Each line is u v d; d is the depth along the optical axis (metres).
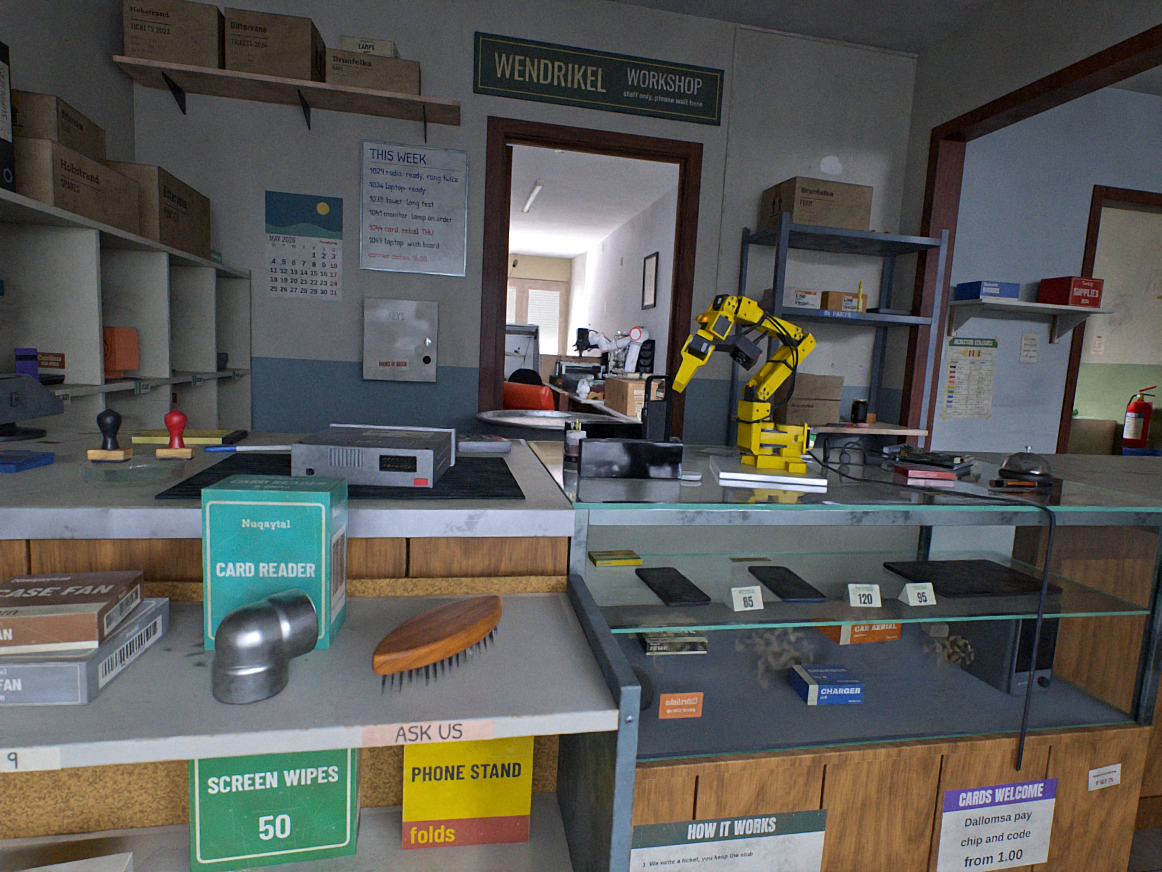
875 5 2.719
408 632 0.562
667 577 1.060
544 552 0.819
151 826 0.724
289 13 2.568
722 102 2.959
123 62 2.277
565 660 0.612
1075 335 3.496
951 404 3.408
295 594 0.550
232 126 2.579
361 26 2.625
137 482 0.800
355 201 2.704
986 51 2.706
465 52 2.715
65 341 1.527
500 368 3.046
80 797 0.705
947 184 2.976
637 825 0.897
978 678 1.188
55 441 1.051
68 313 1.520
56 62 2.020
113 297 1.867
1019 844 1.042
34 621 0.500
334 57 2.417
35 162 1.457
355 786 0.688
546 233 8.397
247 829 0.667
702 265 3.040
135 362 1.781
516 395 4.742
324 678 0.555
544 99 2.787
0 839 0.694
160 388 1.922
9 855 0.674
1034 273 3.408
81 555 0.713
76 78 2.127
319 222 2.682
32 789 0.694
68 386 1.471
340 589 0.644
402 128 2.704
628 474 0.989
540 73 2.770
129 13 2.265
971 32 2.789
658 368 6.070
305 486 0.606
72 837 0.702
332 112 2.644
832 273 3.177
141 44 2.285
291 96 2.511
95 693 0.507
